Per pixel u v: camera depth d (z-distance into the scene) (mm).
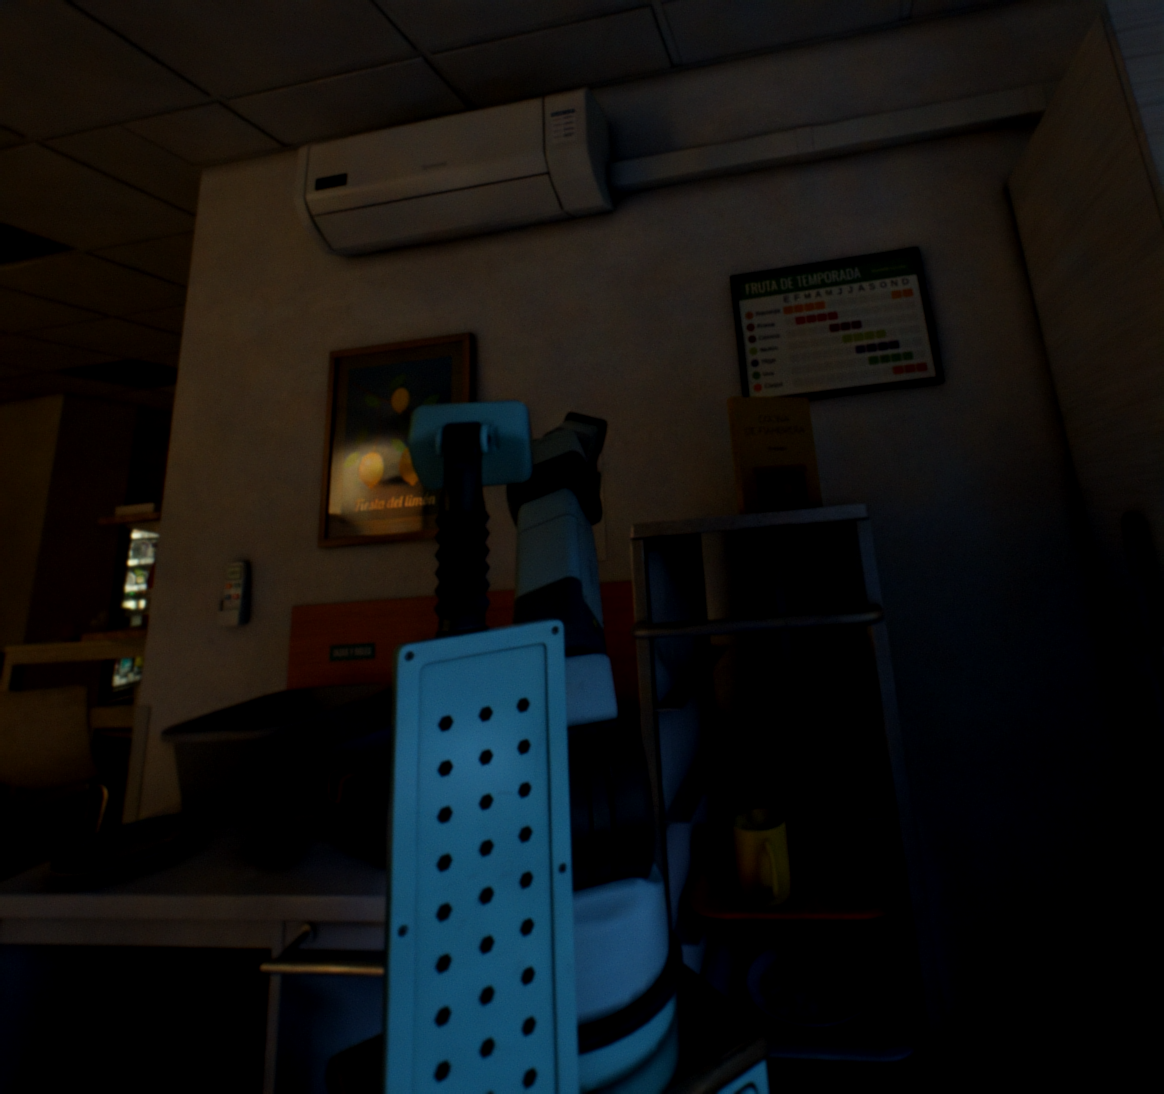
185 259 2685
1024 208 1468
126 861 1023
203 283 1968
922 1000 896
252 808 1215
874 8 1664
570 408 1653
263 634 1664
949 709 1342
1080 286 1231
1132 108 971
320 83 1753
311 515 1718
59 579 4268
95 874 1006
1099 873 1233
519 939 410
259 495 1761
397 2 1514
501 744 432
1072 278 1262
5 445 4429
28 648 2564
